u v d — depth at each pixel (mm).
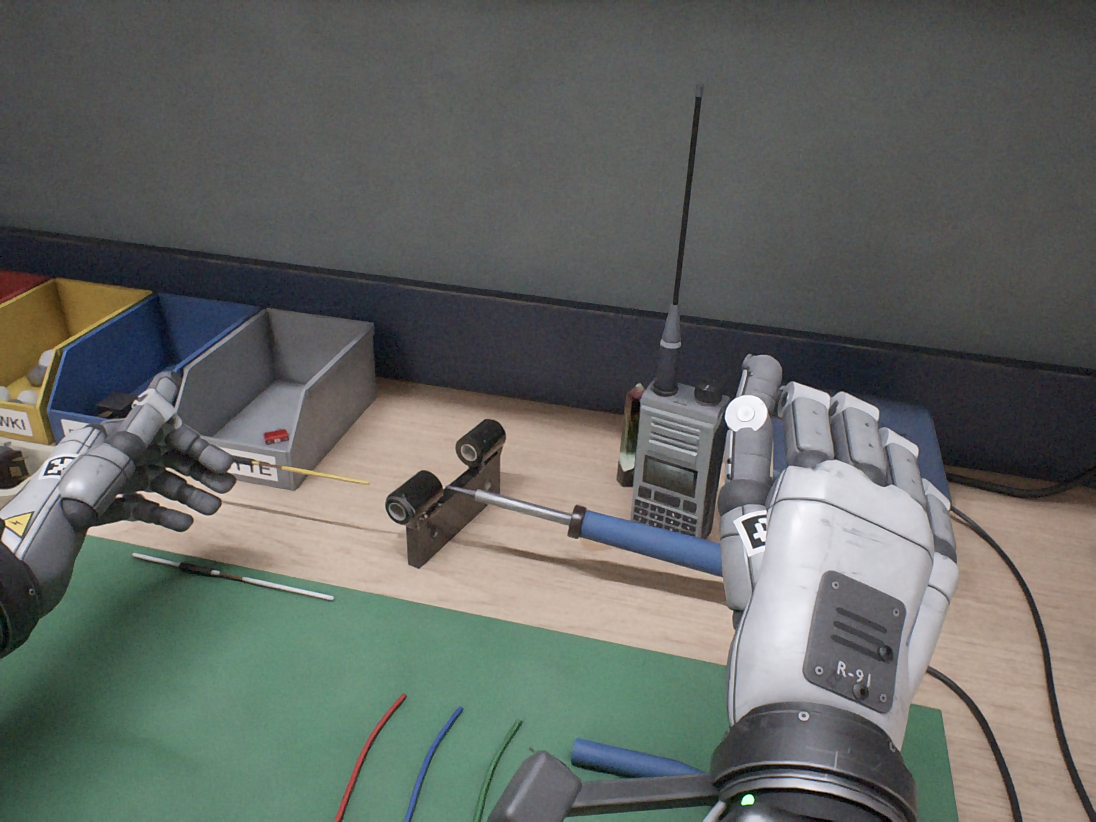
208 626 579
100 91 849
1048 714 544
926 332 767
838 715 291
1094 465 749
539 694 540
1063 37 643
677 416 615
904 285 753
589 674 555
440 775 488
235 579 618
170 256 876
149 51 818
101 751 494
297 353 844
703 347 785
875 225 736
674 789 293
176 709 520
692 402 613
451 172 803
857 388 768
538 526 687
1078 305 727
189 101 832
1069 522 716
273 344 846
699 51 705
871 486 333
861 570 319
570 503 714
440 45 752
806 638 305
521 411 837
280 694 533
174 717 515
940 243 730
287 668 550
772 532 329
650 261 797
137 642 564
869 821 272
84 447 511
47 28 832
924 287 750
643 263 799
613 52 721
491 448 682
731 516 345
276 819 462
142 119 853
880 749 280
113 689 531
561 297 835
